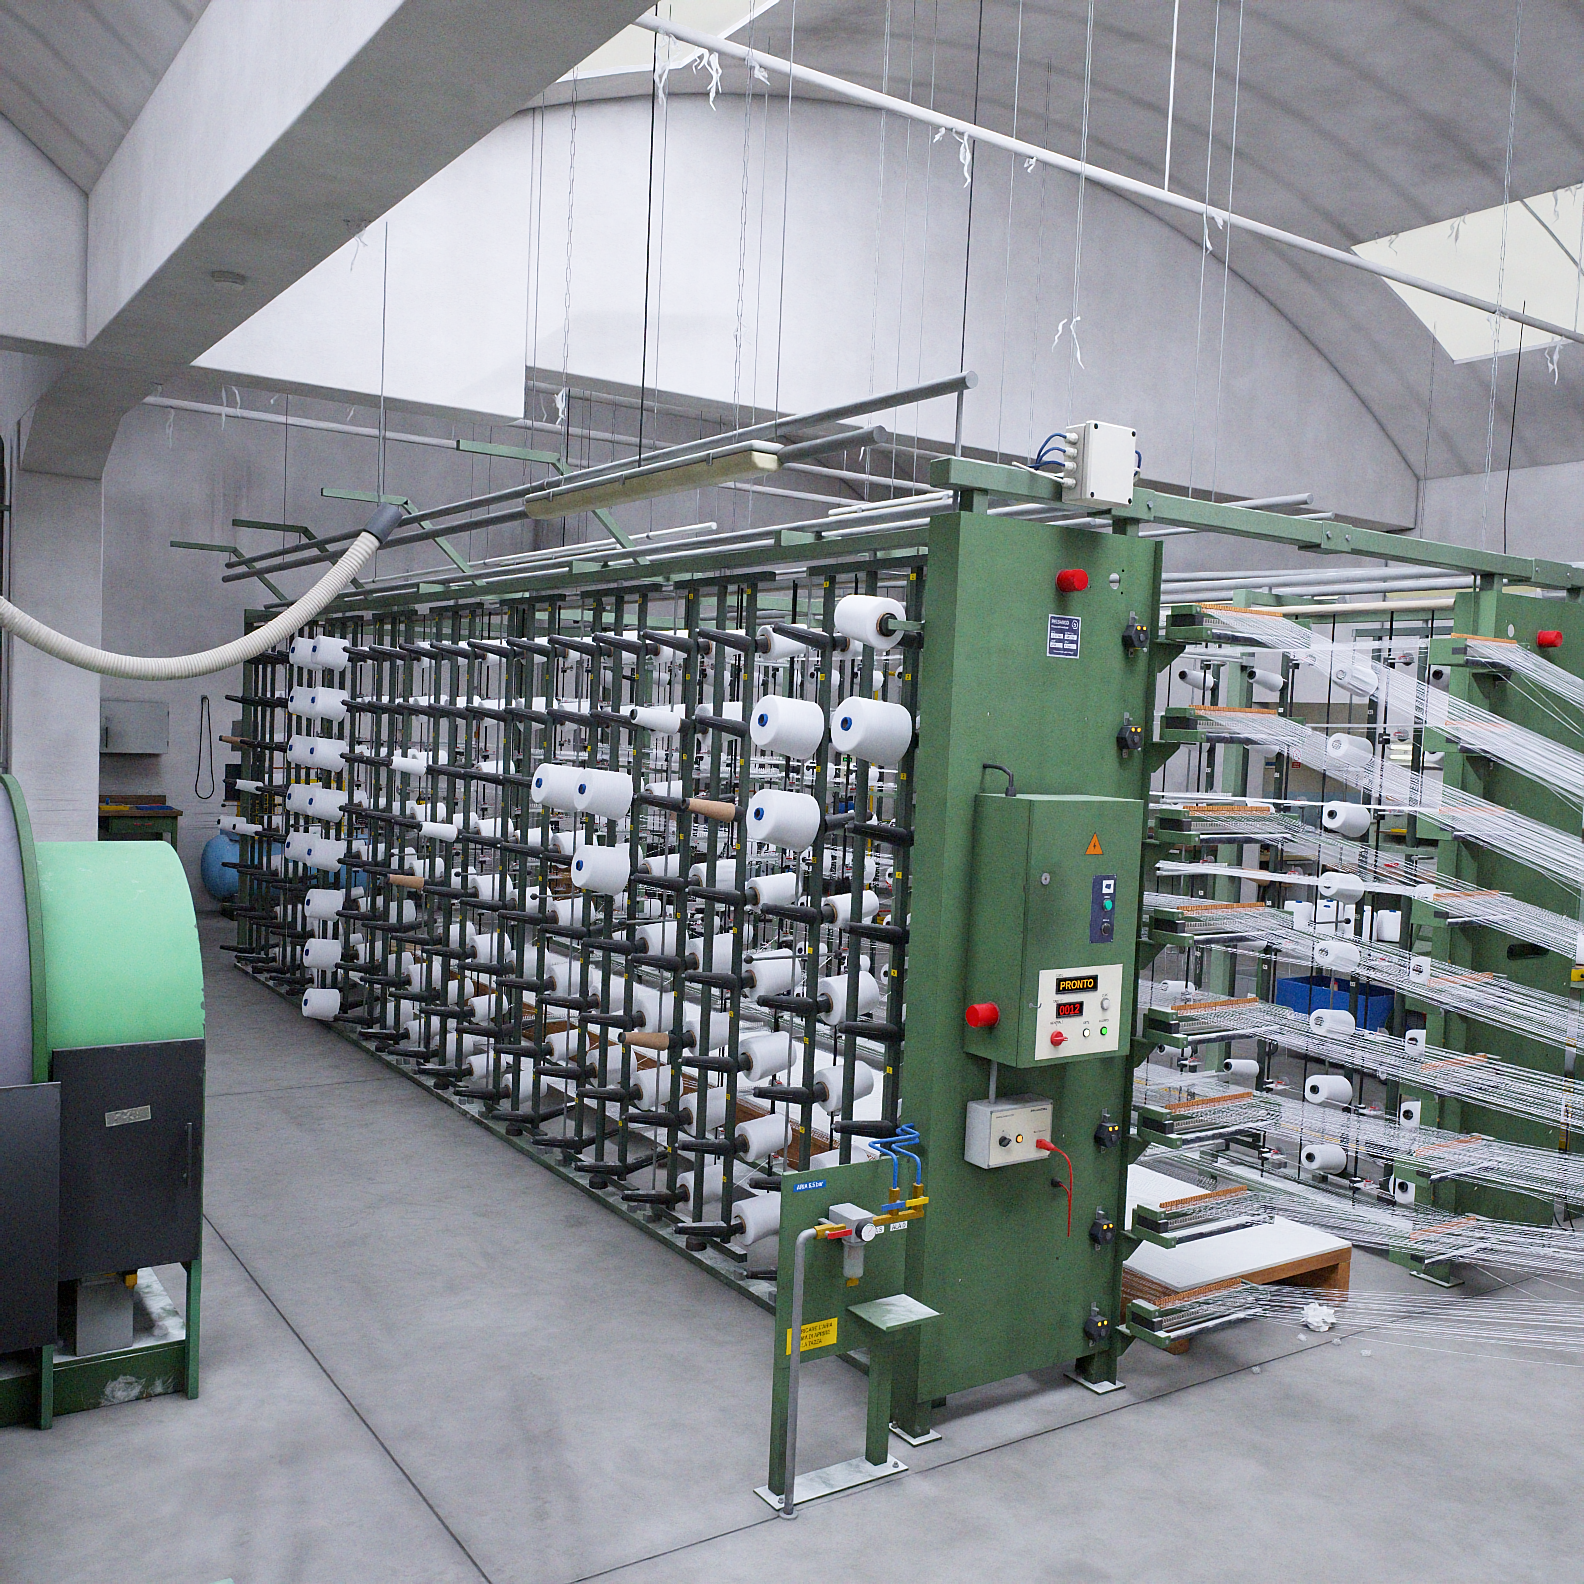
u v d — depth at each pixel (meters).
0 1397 3.576
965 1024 3.694
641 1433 3.694
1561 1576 3.231
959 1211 3.735
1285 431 10.139
